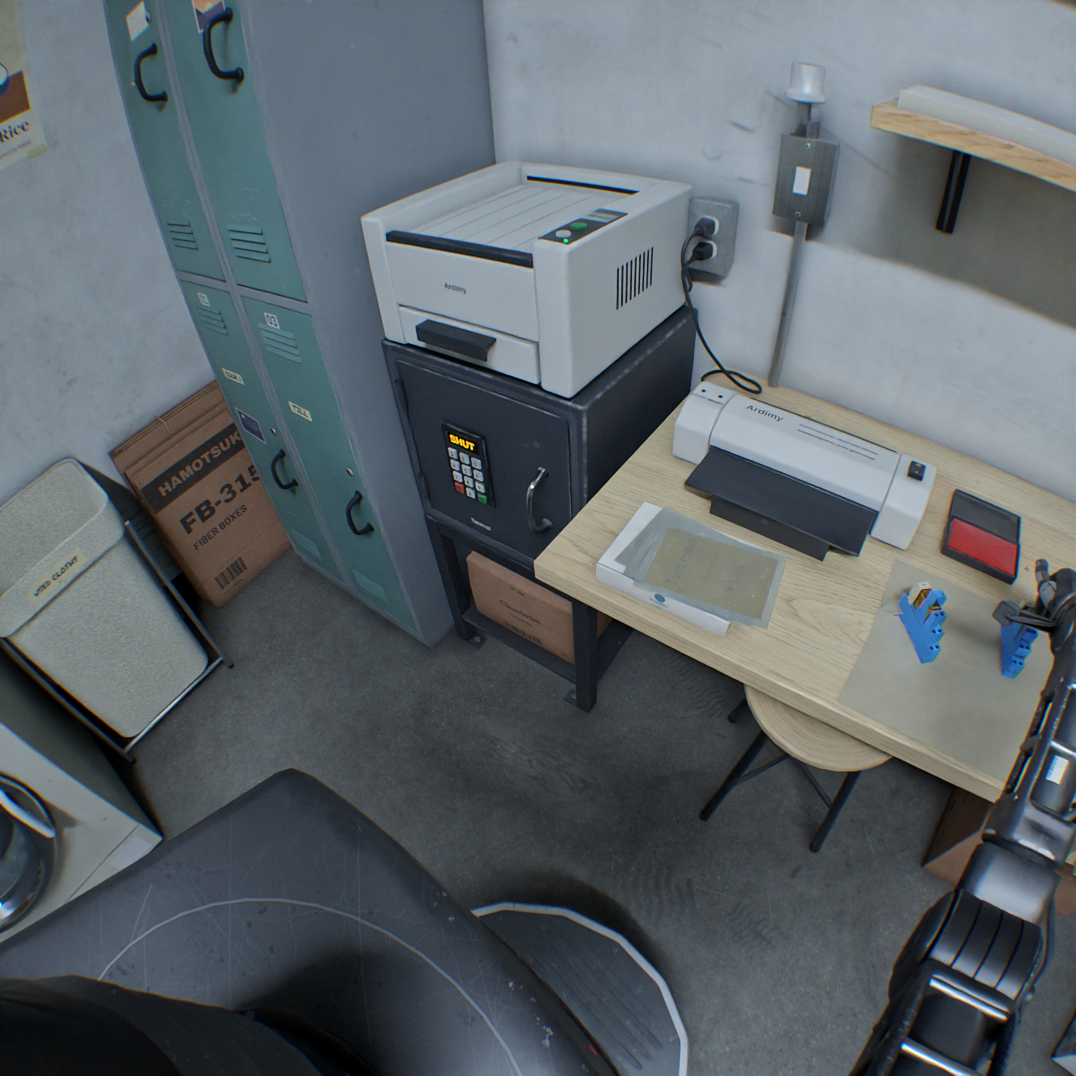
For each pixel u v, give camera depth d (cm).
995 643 62.5
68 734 110.5
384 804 124.8
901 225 72.1
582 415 80.1
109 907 12.0
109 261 109.4
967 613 65.8
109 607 110.9
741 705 128.0
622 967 81.3
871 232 75.4
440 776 129.5
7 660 104.4
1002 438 81.3
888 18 54.3
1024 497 79.5
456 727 138.0
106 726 135.6
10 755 76.6
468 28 82.0
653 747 133.0
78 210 97.4
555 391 79.6
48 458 114.4
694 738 134.0
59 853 89.1
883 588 69.3
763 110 72.5
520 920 87.1
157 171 87.7
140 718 127.3
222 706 141.4
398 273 82.0
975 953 26.3
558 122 91.0
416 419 104.0
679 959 100.8
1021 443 79.6
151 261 118.5
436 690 145.0
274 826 14.1
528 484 97.0
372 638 156.0
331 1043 10.3
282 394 110.7
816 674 61.9
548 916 87.5
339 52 67.2
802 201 74.4
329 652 153.1
